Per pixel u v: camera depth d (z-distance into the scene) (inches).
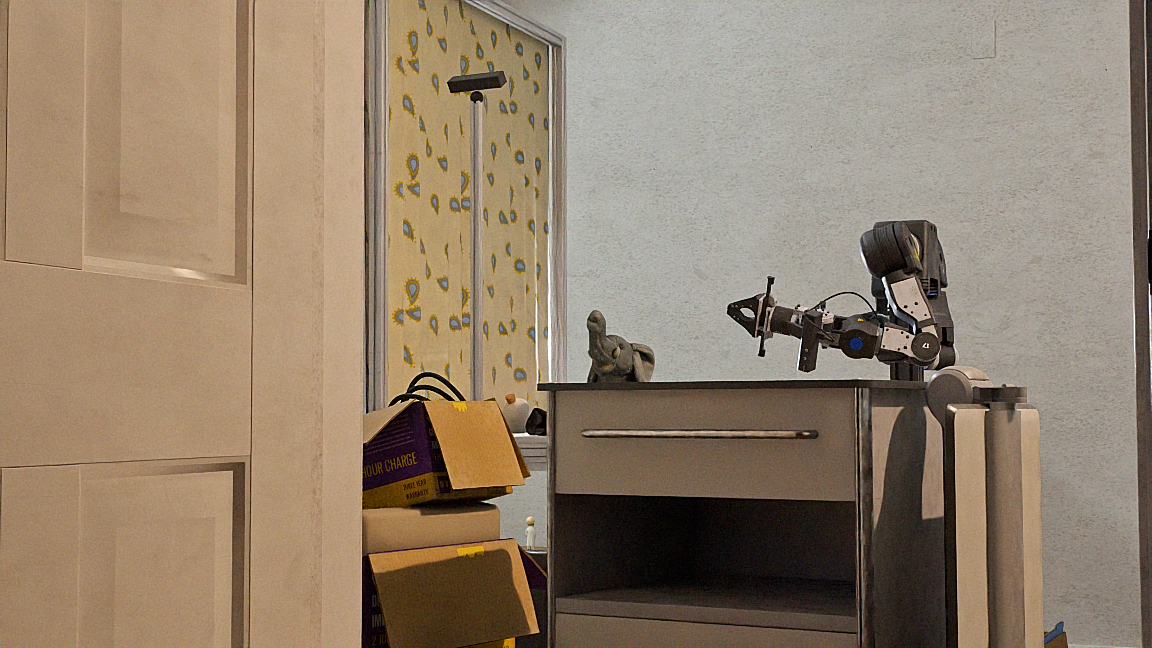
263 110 62.24
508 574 98.54
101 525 53.22
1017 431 81.81
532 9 224.36
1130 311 194.10
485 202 160.27
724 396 80.61
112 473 53.75
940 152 203.12
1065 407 196.26
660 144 216.63
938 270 144.77
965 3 202.88
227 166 60.62
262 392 61.74
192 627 57.56
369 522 90.75
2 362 48.64
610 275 218.34
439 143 151.31
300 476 64.17
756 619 79.26
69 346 51.47
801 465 78.46
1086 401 195.42
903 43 205.46
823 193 208.27
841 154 207.66
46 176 50.65
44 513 50.24
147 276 55.37
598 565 88.61
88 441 52.23
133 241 55.23
